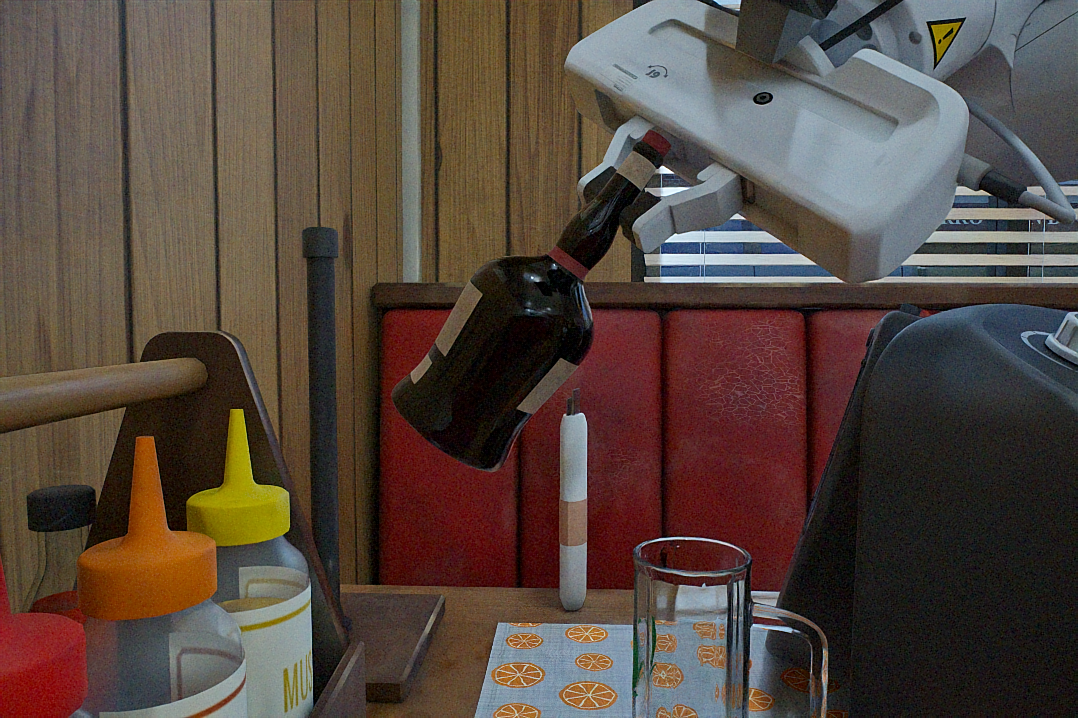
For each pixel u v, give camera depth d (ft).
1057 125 1.136
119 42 1.774
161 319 1.969
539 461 3.841
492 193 4.768
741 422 3.800
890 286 3.795
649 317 3.853
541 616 2.151
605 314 3.863
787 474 3.782
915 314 1.551
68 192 1.600
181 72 2.058
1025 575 0.890
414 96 4.657
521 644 1.947
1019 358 0.946
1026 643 0.889
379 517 3.915
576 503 2.153
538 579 3.824
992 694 0.927
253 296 2.535
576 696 1.677
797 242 1.021
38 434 1.513
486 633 2.034
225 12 2.313
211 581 0.880
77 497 1.115
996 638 0.922
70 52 1.600
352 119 3.641
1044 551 0.871
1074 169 1.192
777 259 4.851
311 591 1.300
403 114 4.666
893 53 1.083
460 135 4.755
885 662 1.068
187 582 0.843
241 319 2.444
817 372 3.809
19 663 0.575
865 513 1.099
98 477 1.707
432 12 4.718
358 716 1.291
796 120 1.016
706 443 3.805
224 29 2.308
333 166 3.362
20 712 0.570
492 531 3.841
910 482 1.031
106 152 1.730
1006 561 0.911
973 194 4.708
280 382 2.771
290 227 2.860
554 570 3.821
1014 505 0.902
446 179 4.776
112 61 1.748
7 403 0.789
